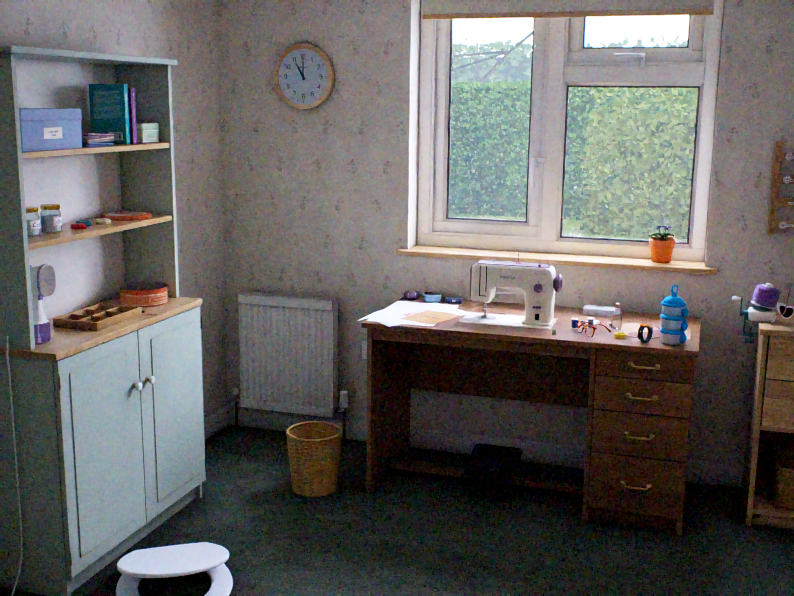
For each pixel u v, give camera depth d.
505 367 4.261
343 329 4.530
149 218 3.587
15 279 2.927
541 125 4.213
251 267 4.620
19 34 3.186
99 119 3.456
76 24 3.464
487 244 4.370
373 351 3.890
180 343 3.623
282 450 4.458
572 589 3.210
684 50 3.979
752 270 3.904
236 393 4.698
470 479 4.139
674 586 3.238
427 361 4.373
